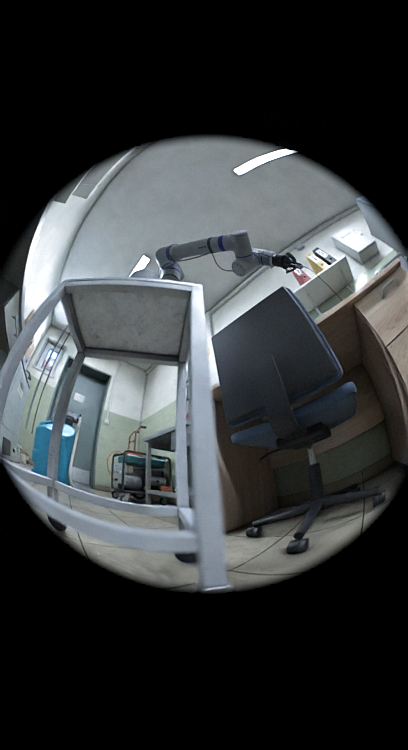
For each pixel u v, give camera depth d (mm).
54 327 2408
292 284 1598
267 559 199
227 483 720
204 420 226
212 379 1731
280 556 194
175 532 137
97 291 391
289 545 210
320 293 1180
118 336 564
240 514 646
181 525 314
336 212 1180
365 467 565
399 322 303
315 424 475
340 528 197
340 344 673
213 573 85
